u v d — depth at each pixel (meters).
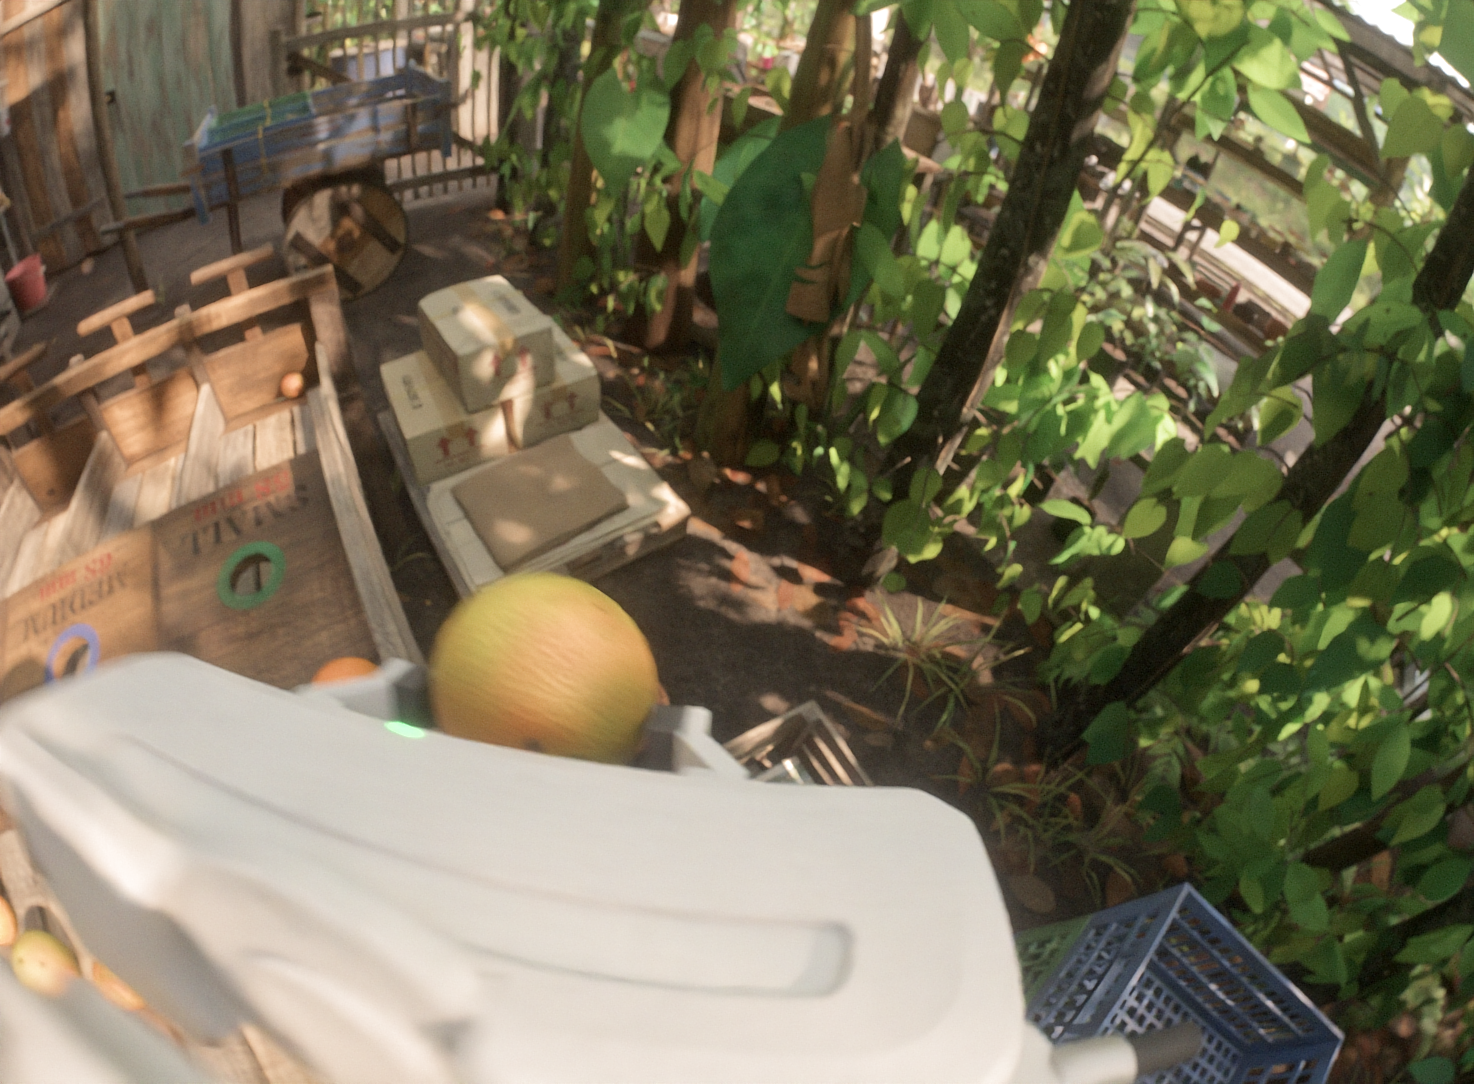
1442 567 0.576
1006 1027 0.055
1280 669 0.736
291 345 0.959
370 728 0.103
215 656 0.403
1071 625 1.652
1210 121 0.866
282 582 0.475
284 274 2.203
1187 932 0.576
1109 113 2.494
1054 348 1.059
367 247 2.029
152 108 1.899
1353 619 0.716
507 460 1.476
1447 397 0.548
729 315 1.255
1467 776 0.439
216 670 0.105
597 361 2.101
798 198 1.166
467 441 1.442
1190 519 0.912
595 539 1.415
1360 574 0.538
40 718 0.053
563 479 1.470
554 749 0.132
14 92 0.971
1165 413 1.033
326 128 1.532
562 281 2.264
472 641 0.134
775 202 1.181
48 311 1.718
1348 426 0.682
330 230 1.868
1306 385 3.869
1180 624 1.014
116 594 0.396
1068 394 1.257
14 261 1.492
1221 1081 0.488
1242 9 0.640
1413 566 0.625
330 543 0.519
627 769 0.111
